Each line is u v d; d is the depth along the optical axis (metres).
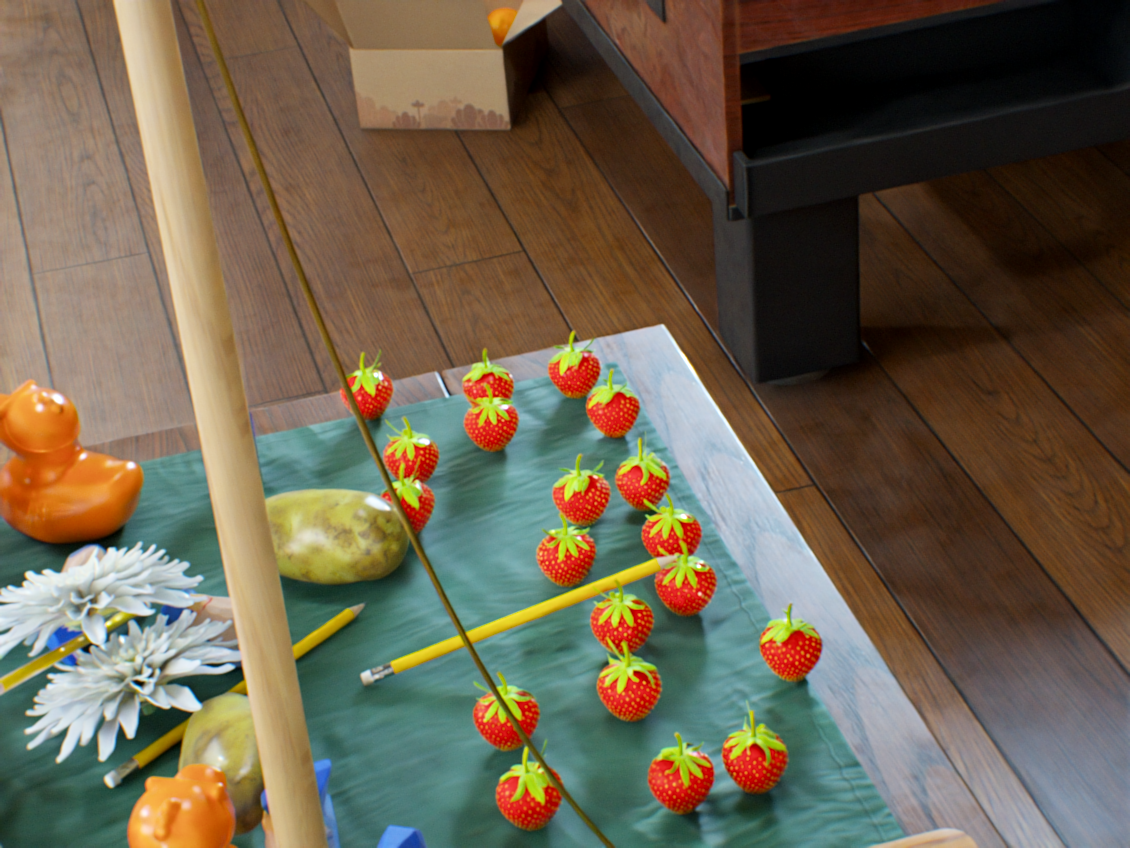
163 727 1.276
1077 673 2.374
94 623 1.227
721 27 2.524
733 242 2.800
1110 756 2.267
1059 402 2.799
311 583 1.376
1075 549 2.550
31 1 4.167
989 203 3.237
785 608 1.320
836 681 1.262
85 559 1.344
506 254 3.233
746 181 2.581
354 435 1.511
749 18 2.527
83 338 3.130
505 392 1.497
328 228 3.343
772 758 1.170
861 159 2.606
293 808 0.911
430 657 1.289
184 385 3.004
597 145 3.499
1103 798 2.219
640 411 1.507
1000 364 2.882
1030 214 3.200
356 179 3.470
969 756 2.282
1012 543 2.568
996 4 2.600
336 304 3.152
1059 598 2.480
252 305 3.169
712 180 2.669
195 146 0.768
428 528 1.414
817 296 2.804
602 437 1.484
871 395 2.847
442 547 1.396
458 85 3.545
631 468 1.391
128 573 1.237
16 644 1.249
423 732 1.252
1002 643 2.424
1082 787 2.233
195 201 0.774
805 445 2.766
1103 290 3.012
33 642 1.352
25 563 1.419
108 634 1.352
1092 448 2.711
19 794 1.240
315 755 1.244
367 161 3.518
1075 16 2.823
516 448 1.481
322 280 3.213
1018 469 2.688
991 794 2.234
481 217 3.333
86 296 3.229
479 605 1.344
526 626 1.323
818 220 2.750
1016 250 3.120
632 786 1.202
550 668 1.289
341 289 3.187
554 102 3.641
